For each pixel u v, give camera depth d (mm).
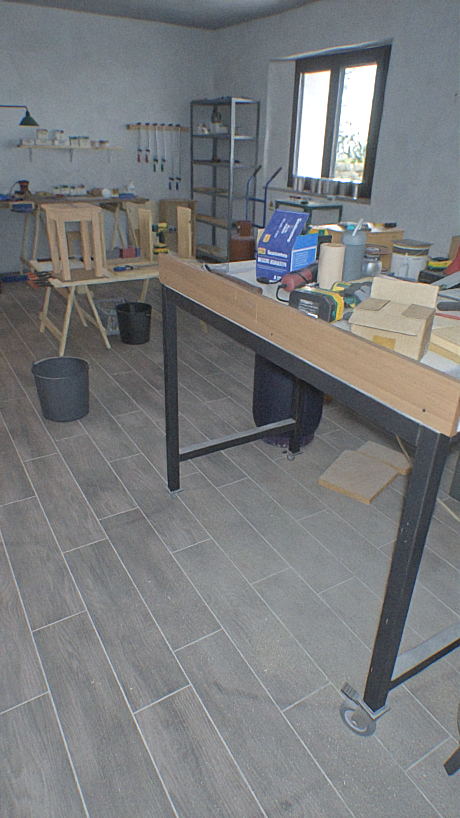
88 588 1790
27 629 1634
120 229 6275
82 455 2533
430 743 1358
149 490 2297
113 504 2202
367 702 1293
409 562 1067
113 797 1226
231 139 5500
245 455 2576
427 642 1360
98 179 5924
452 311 1469
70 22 5210
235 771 1284
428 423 951
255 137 5631
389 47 4241
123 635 1625
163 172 6269
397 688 1493
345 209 4777
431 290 1123
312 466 2506
